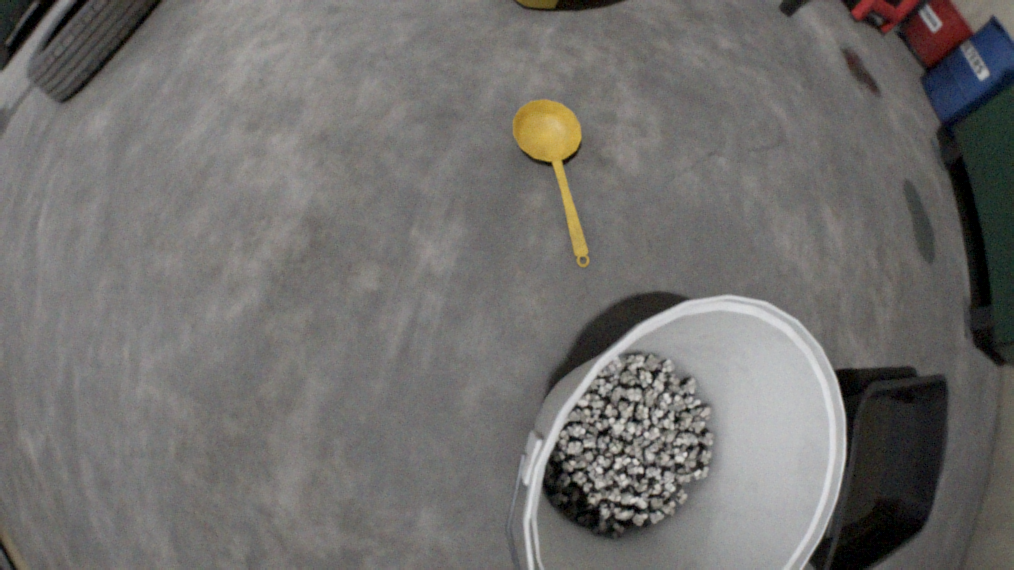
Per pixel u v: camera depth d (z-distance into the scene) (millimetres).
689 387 341
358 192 435
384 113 465
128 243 397
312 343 388
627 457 348
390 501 352
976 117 403
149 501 306
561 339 407
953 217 550
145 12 522
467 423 380
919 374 421
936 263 493
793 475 215
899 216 506
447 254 422
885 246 480
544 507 280
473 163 452
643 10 559
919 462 331
